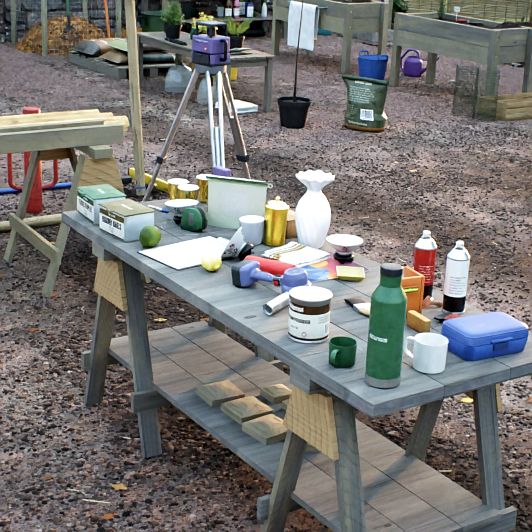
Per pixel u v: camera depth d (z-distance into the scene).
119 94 10.470
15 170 7.632
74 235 6.304
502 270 6.068
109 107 9.862
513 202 7.417
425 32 11.041
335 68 12.542
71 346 4.815
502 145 9.067
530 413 4.404
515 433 4.234
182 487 3.740
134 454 3.952
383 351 2.718
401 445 4.101
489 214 7.112
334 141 8.926
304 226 3.740
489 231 6.754
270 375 4.006
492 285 5.826
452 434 4.204
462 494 3.274
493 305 5.546
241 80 11.494
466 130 9.581
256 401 3.729
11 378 4.499
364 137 9.123
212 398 3.747
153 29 12.798
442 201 7.363
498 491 3.241
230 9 14.353
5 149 5.035
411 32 11.211
